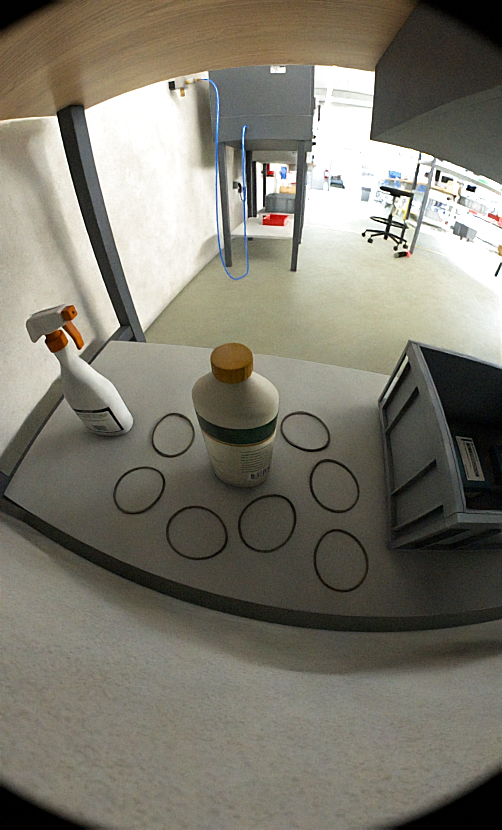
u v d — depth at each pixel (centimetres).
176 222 108.7
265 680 13.2
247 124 81.2
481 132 8.7
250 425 25.2
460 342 100.6
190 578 30.5
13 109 15.4
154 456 43.1
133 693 7.5
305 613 42.3
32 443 47.6
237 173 172.9
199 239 139.6
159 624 22.5
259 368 56.3
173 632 21.1
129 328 75.4
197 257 143.5
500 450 32.8
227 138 88.8
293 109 70.8
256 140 90.2
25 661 5.9
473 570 26.2
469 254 256.0
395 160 626.8
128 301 70.8
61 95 18.7
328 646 26.0
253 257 165.8
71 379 34.3
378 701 9.1
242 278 140.1
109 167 56.2
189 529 35.1
